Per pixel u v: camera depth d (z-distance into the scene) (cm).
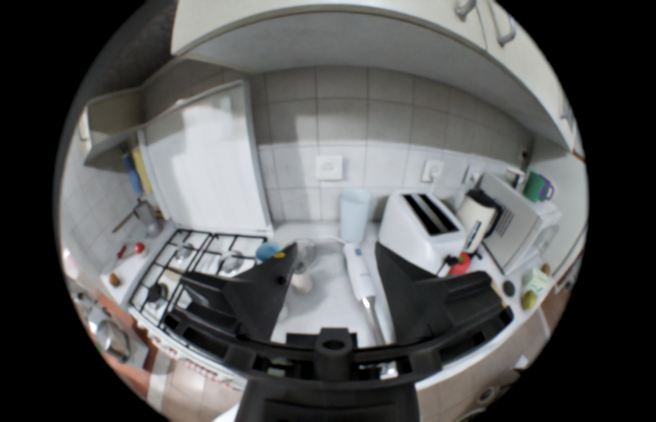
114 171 41.6
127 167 47.3
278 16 9.7
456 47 10.0
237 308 5.1
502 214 34.2
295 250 11.8
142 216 47.4
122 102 21.6
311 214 63.9
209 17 7.1
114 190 42.8
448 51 12.3
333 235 58.4
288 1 7.5
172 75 31.5
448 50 12.0
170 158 46.2
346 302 36.5
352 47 20.7
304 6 8.2
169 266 47.1
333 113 43.6
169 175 50.0
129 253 41.7
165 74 30.3
